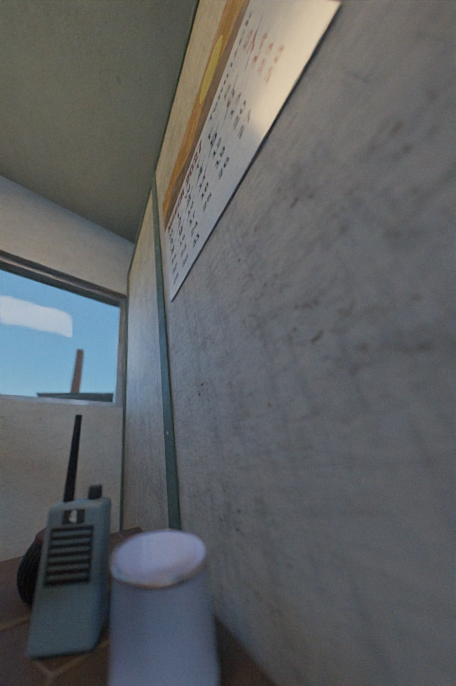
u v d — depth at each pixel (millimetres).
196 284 315
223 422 220
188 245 352
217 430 229
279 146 184
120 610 116
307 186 154
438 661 80
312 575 125
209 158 309
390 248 106
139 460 525
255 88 220
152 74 715
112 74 710
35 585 188
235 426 202
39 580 153
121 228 1190
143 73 712
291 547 138
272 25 204
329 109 144
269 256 182
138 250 878
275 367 165
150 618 108
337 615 111
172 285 409
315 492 128
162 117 808
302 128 163
